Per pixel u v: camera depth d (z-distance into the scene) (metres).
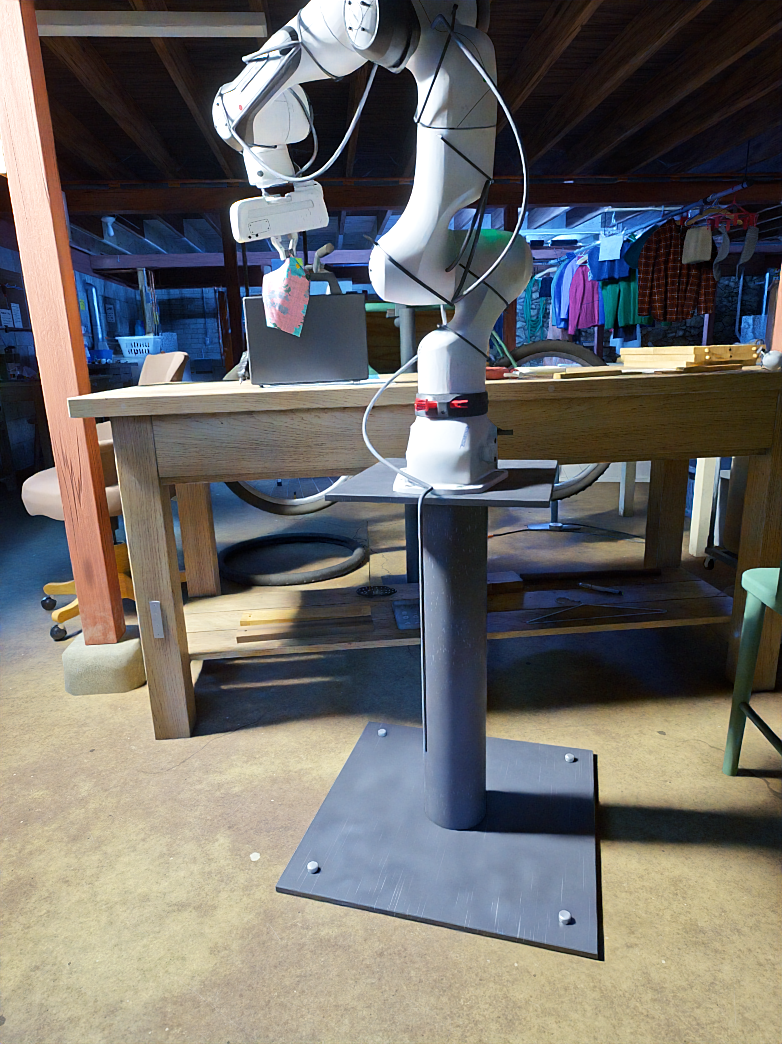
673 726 1.562
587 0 2.366
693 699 1.676
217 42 2.948
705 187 5.036
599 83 3.226
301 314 1.387
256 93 1.066
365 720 1.631
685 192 5.031
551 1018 0.894
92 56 2.921
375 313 5.048
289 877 1.134
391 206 4.871
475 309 0.999
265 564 2.872
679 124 3.992
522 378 1.476
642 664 1.867
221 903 1.100
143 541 1.450
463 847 1.189
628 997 0.919
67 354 1.631
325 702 1.722
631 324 6.173
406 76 3.382
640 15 2.793
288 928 1.048
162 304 9.445
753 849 1.177
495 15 2.791
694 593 1.897
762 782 1.354
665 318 5.495
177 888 1.134
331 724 1.619
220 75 3.294
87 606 1.800
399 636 1.678
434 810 1.242
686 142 4.641
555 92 3.666
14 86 1.478
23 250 1.564
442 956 0.990
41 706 1.750
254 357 1.408
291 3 2.640
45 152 1.531
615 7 2.758
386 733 1.551
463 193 0.920
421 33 0.842
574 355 2.644
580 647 1.985
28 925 1.070
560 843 1.190
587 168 5.277
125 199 4.685
